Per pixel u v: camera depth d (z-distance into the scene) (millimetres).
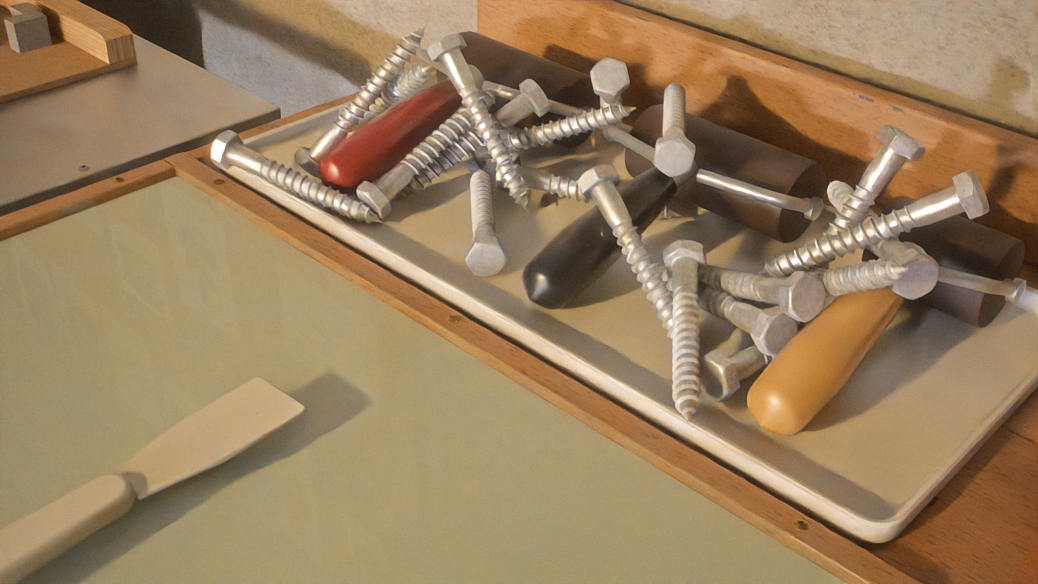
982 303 507
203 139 733
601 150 675
